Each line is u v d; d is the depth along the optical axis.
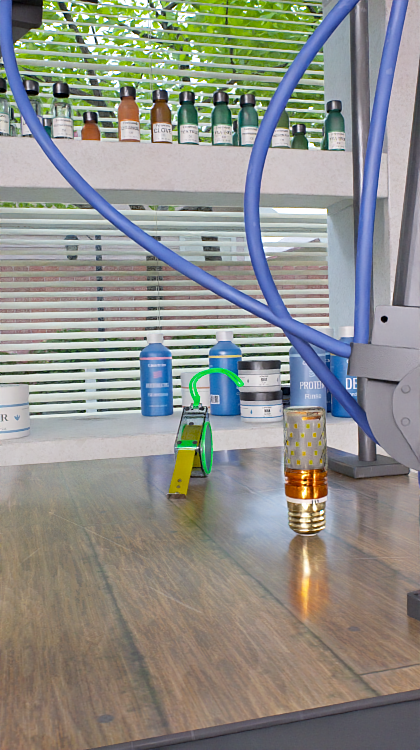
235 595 0.364
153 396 1.261
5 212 1.480
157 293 1.573
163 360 1.262
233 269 7.294
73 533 0.496
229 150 1.027
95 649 0.304
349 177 1.077
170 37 4.806
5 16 0.350
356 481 0.650
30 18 0.500
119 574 0.404
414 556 0.421
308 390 1.129
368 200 0.290
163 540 0.472
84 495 0.624
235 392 1.235
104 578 0.397
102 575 0.403
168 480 0.682
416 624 0.320
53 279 6.839
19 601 0.365
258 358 1.643
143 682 0.273
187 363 1.592
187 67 6.967
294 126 1.231
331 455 0.803
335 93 1.373
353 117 0.679
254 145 0.289
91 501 0.599
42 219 1.516
